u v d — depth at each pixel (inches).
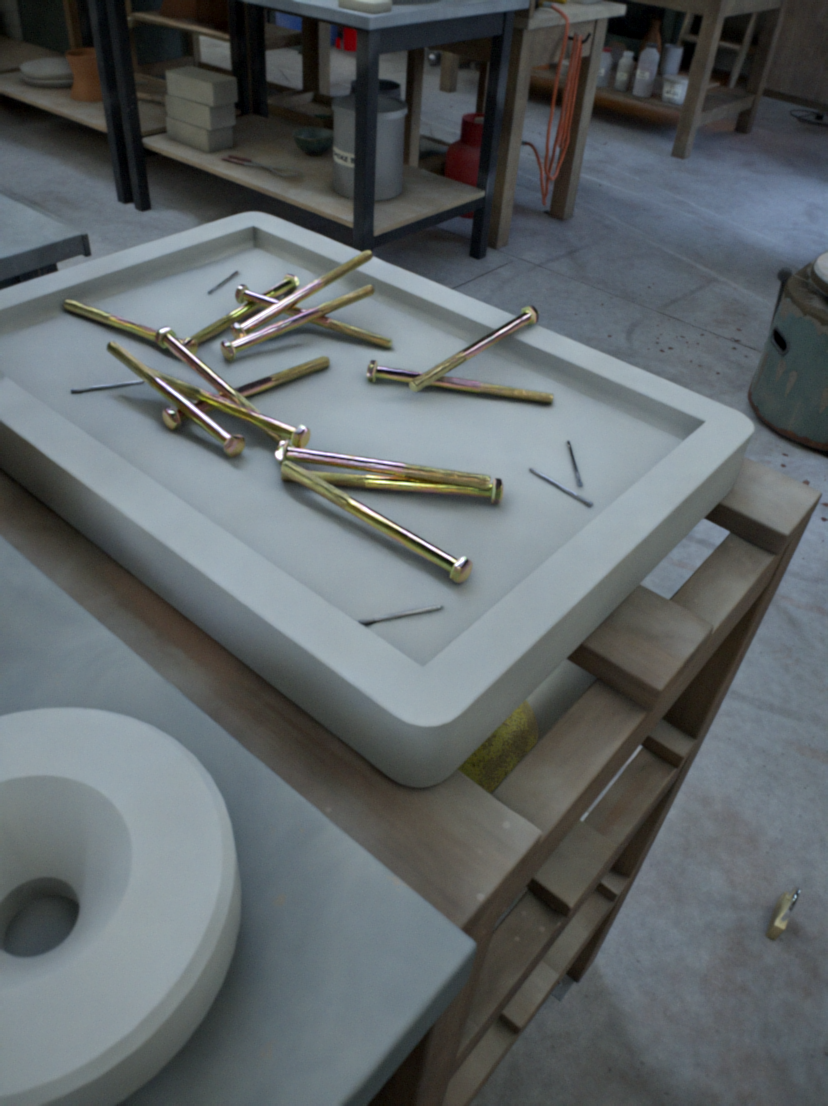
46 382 23.30
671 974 45.39
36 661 16.33
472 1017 23.37
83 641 16.79
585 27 109.60
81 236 54.29
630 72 160.88
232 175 107.53
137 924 10.86
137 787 12.36
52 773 12.43
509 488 20.97
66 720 13.15
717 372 96.02
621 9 110.60
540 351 25.11
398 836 15.36
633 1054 42.23
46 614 17.26
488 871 14.96
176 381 22.26
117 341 25.22
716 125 178.92
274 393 23.56
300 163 112.59
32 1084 9.38
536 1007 32.61
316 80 146.28
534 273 113.23
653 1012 43.84
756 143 170.55
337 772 16.29
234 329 25.18
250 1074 11.25
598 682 19.43
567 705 29.03
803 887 49.62
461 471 19.95
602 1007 43.90
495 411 23.58
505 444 22.40
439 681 15.35
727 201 141.40
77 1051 9.68
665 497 19.92
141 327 25.03
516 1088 40.77
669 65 170.78
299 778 16.14
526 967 24.53
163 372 24.05
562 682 29.78
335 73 190.96
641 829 34.61
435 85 188.02
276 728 16.97
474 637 16.21
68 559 20.20
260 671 17.57
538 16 99.11
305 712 17.31
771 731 58.24
